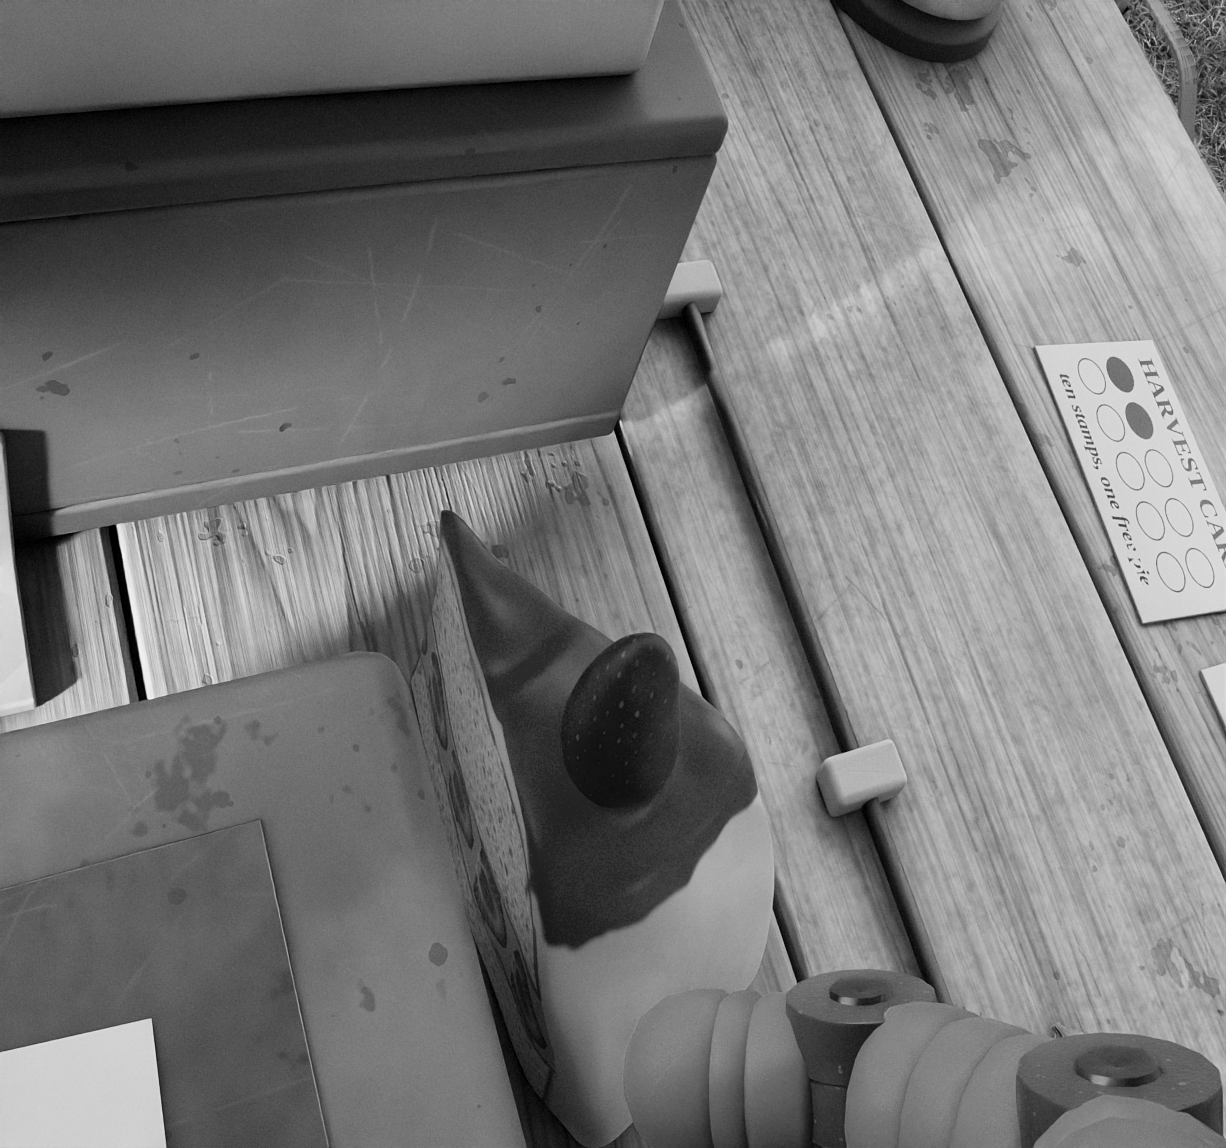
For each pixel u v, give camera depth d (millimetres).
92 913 202
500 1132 207
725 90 511
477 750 318
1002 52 571
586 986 302
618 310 378
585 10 312
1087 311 519
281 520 383
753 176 496
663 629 405
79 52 270
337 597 379
